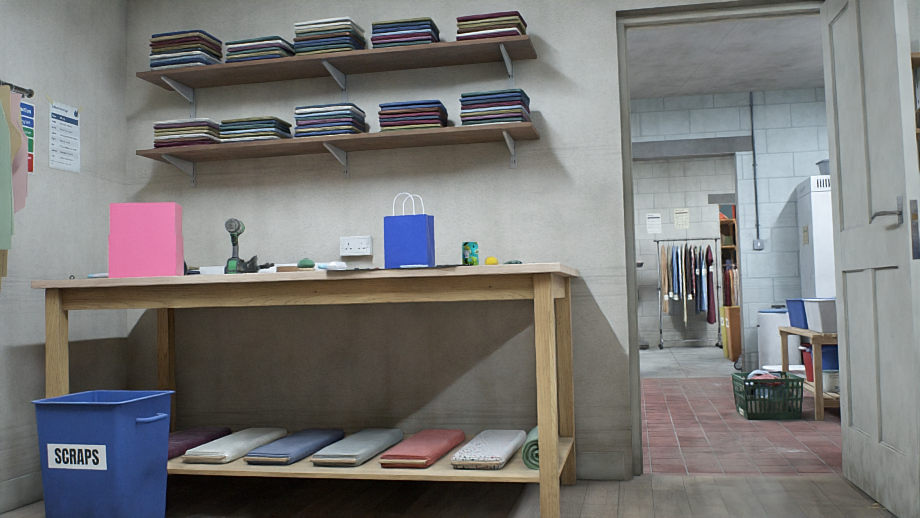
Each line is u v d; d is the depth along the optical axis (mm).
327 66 3611
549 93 3644
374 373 3753
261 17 3945
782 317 6933
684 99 7621
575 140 3612
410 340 3725
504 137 3453
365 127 3812
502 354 3637
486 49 3494
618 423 3523
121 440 2522
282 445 3150
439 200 3726
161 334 3854
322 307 3818
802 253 7208
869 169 2977
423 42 3510
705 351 10863
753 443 4241
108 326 3874
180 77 3777
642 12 3627
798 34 5814
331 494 3388
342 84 3794
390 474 2810
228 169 3945
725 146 7524
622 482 3462
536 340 2726
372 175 3795
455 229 3705
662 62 6478
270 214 3890
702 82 7126
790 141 7412
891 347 2809
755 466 3692
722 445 4220
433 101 3485
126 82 4081
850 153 3202
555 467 2695
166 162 3949
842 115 3286
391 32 3540
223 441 3275
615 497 3210
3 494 3144
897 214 2637
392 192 3772
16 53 3323
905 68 2602
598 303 3562
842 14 3220
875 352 2946
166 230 3121
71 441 2541
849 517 2796
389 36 3536
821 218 6738
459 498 3269
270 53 3649
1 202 2740
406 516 3016
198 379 3931
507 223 3658
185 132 3717
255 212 3907
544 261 3617
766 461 3781
